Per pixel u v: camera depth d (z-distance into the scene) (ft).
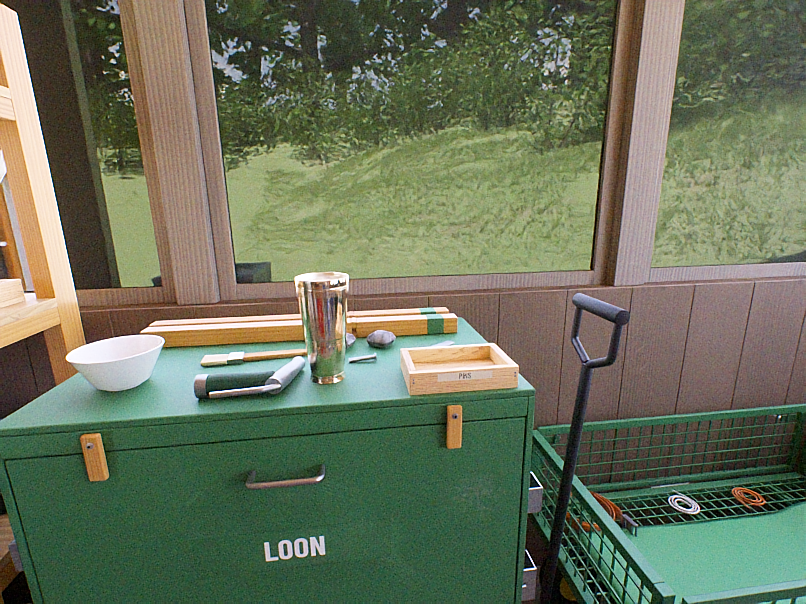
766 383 4.077
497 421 2.050
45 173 2.733
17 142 2.536
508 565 2.276
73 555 1.918
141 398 2.000
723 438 4.168
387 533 2.118
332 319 2.037
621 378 3.846
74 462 1.815
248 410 1.868
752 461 4.291
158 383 2.169
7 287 2.565
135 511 1.907
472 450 2.071
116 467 1.846
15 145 2.539
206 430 1.859
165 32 2.776
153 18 2.749
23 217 2.636
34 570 1.918
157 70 2.821
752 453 4.266
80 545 1.911
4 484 1.795
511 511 2.192
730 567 2.953
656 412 3.984
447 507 2.132
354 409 1.935
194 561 2.008
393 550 2.150
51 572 1.924
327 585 2.147
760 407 3.815
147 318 3.150
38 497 1.830
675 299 3.719
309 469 1.975
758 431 4.207
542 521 3.430
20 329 2.470
